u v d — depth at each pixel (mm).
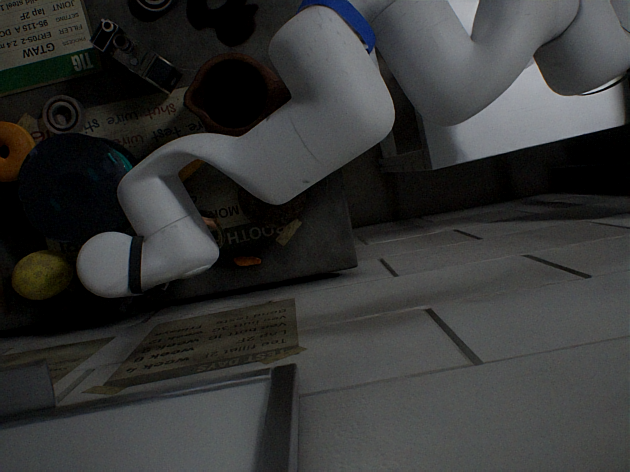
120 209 811
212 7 868
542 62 644
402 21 541
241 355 593
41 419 475
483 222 1296
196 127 886
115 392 545
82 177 884
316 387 474
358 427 387
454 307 642
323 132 514
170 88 847
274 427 373
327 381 483
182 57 875
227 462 347
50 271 838
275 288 947
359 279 894
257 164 544
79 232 813
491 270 793
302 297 833
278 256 911
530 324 537
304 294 852
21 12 859
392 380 463
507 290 670
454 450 335
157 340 722
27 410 492
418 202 1672
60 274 847
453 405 394
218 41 874
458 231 1237
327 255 913
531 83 978
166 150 588
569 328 508
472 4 961
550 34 577
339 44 502
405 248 1120
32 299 855
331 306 747
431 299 691
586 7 595
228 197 898
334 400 440
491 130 985
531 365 438
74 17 862
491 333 532
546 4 546
